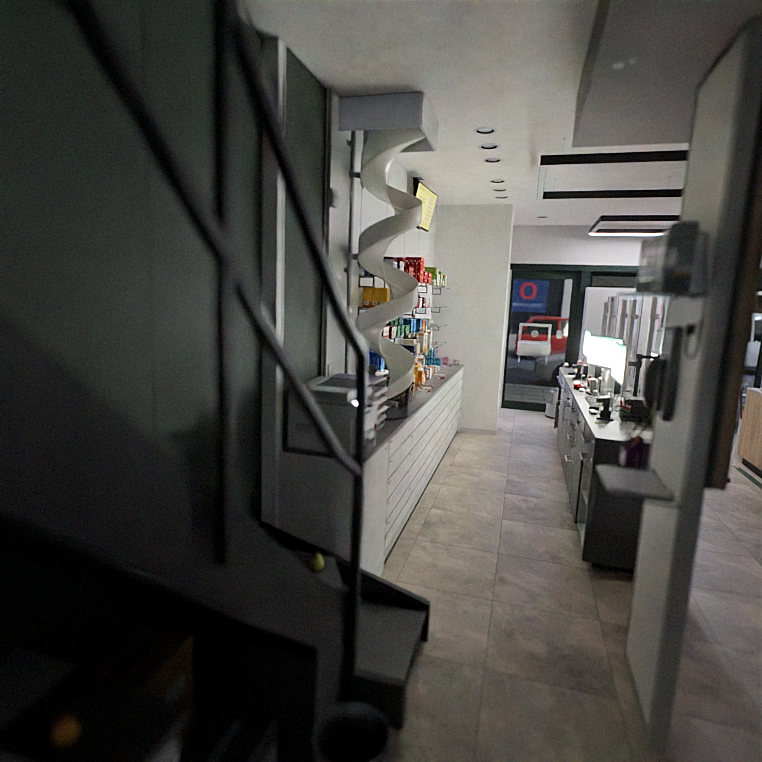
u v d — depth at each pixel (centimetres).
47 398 67.4
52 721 120.2
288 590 148.1
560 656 256.8
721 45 178.5
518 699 227.8
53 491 69.5
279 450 280.9
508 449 616.8
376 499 297.0
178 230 198.9
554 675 243.5
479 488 483.9
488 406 676.6
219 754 149.9
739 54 170.5
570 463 460.6
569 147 397.2
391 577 323.4
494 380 669.6
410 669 241.5
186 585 100.3
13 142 133.9
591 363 546.6
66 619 162.6
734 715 223.6
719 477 181.2
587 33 230.2
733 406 176.9
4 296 134.9
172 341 200.8
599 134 275.7
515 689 233.7
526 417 794.4
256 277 258.5
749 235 168.4
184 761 147.6
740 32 169.8
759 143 164.1
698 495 186.1
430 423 459.5
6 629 143.1
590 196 487.5
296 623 156.0
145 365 187.5
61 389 69.4
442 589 312.2
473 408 682.7
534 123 347.5
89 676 160.7
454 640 265.7
